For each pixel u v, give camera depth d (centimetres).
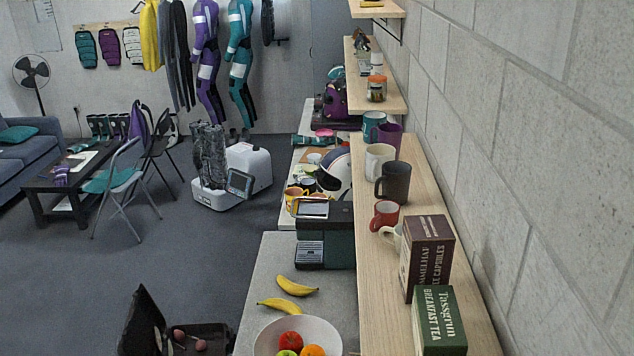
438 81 118.0
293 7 451.6
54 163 363.5
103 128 500.7
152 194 395.5
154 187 407.7
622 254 38.9
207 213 363.4
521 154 63.3
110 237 334.0
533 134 58.9
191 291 277.4
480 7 79.9
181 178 412.6
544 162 55.6
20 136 405.3
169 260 307.0
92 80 498.2
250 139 506.0
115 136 504.1
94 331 245.2
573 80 47.7
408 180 107.0
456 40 98.4
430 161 130.9
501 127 71.4
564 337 49.3
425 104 137.3
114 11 459.5
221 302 268.0
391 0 219.2
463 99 94.1
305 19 457.0
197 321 253.4
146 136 361.0
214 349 232.7
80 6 457.6
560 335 50.3
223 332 242.1
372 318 76.3
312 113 306.3
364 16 170.0
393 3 200.4
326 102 292.4
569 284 48.9
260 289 148.4
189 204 377.5
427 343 61.2
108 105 512.5
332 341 122.2
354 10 176.7
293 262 161.3
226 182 337.4
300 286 143.7
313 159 233.7
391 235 98.9
